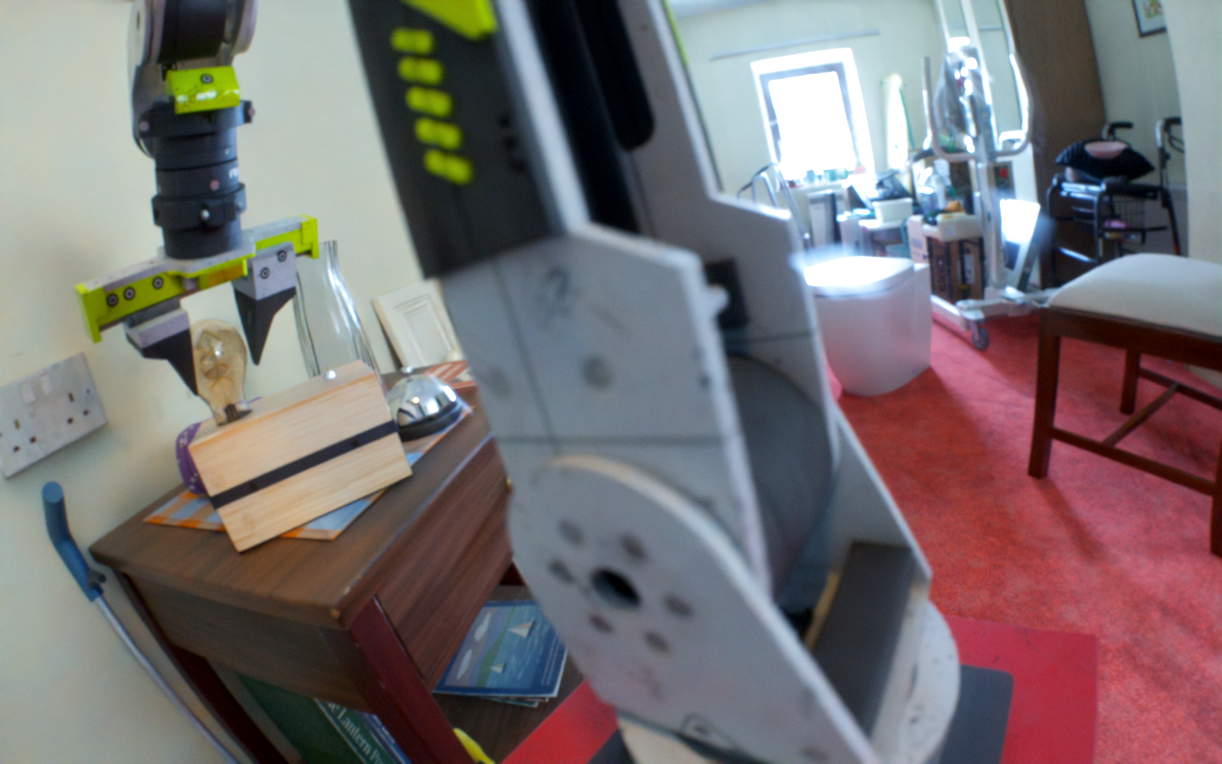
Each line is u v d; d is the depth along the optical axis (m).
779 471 0.098
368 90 0.089
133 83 0.214
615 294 0.078
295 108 0.786
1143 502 0.820
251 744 0.474
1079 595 0.705
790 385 0.120
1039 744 0.127
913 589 0.127
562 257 0.081
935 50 3.617
